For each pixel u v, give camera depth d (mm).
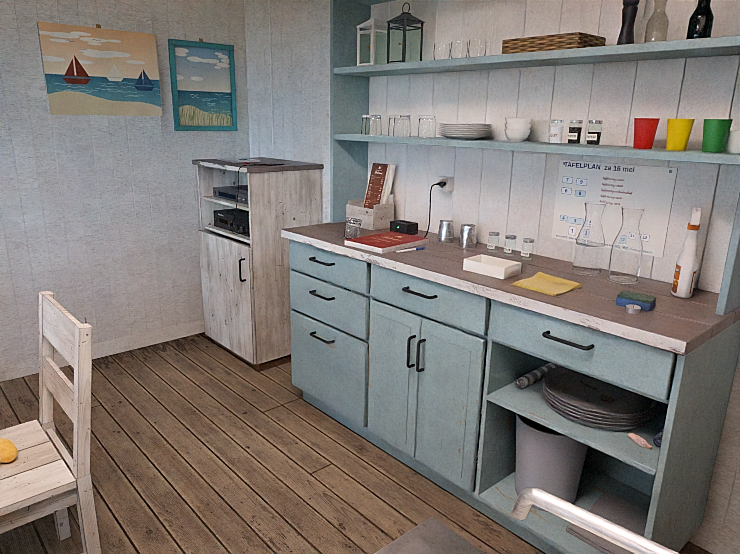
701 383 1593
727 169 1725
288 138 3460
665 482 1573
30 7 2839
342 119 2762
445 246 2393
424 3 2482
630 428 1748
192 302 3786
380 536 2023
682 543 1854
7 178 2934
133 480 2307
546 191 2195
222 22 3503
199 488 2265
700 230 1810
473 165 2434
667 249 1896
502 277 1916
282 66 3378
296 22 3206
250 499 2205
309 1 3089
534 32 2119
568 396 1862
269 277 3178
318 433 2672
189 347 3630
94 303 3364
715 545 1955
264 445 2568
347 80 2731
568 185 2117
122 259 3416
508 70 2229
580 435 1725
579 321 1609
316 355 2696
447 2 2390
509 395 1967
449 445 2115
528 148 1966
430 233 2659
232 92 3619
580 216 2103
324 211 3244
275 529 2048
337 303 2497
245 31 3612
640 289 1828
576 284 1830
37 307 3165
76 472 1575
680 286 1735
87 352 1517
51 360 1773
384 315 2273
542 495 414
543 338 1732
